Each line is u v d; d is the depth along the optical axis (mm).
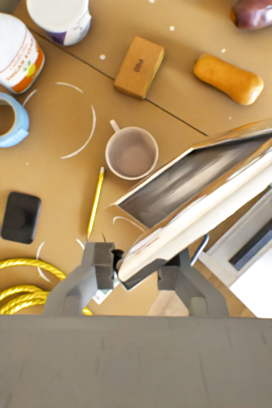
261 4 569
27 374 97
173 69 634
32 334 107
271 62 623
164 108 633
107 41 645
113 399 92
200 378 96
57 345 104
